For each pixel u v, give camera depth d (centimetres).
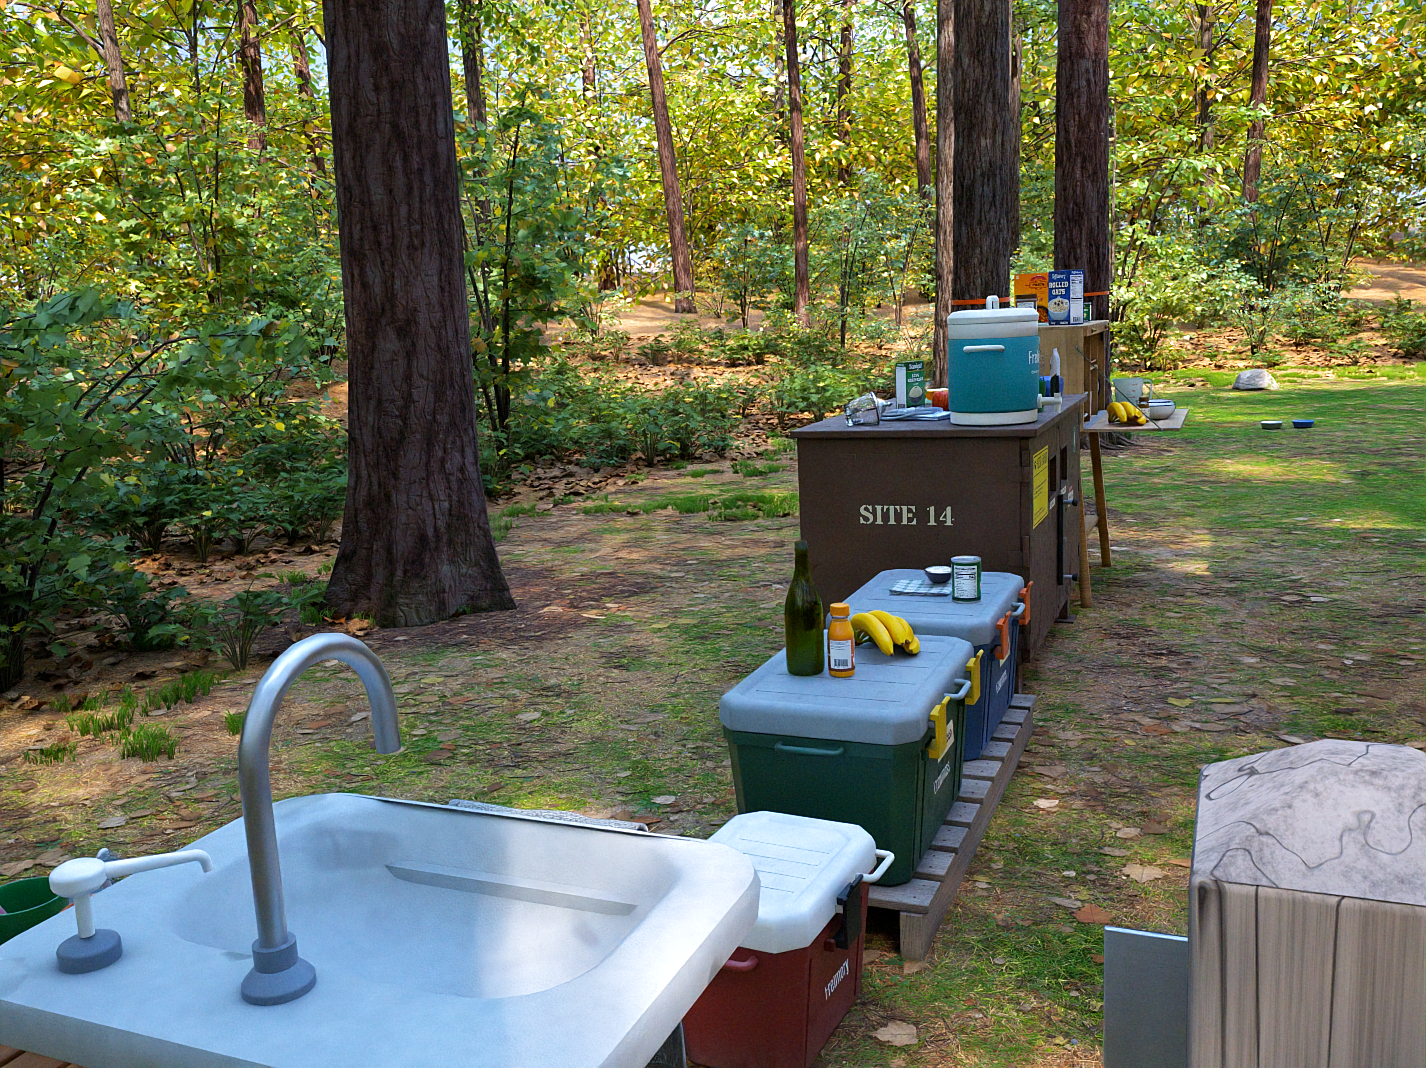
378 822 104.7
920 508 373.0
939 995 223.8
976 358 363.1
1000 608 311.1
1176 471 848.5
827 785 240.7
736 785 251.5
